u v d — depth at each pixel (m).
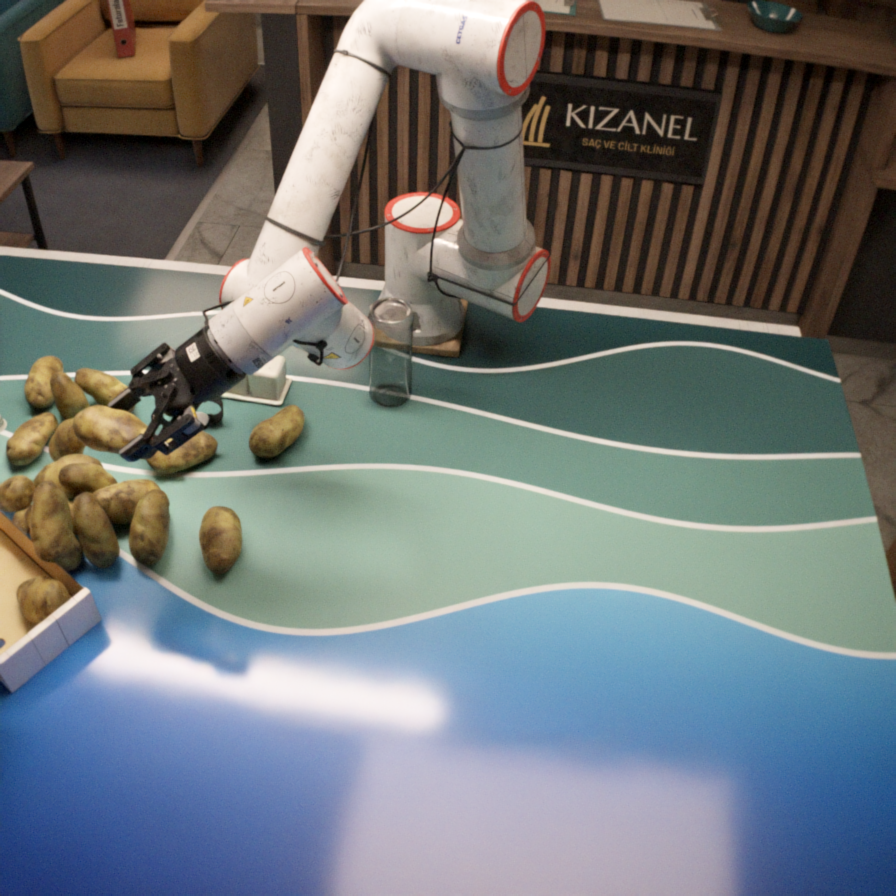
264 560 1.193
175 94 3.521
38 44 3.489
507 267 1.295
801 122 2.388
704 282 2.806
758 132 2.439
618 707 1.006
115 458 1.339
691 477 1.277
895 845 0.832
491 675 1.050
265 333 0.992
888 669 1.007
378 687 1.044
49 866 0.868
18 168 2.970
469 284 1.357
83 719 1.011
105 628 1.111
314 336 1.031
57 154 3.946
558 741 0.978
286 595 1.149
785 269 2.704
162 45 3.721
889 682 0.993
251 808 0.927
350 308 1.075
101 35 3.912
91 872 0.865
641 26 2.202
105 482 1.225
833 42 2.170
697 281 2.835
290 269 0.991
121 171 3.793
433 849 0.886
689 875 0.840
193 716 1.016
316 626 1.112
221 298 1.151
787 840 0.857
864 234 2.479
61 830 0.901
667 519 1.220
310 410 1.409
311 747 0.985
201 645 1.092
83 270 1.715
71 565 1.157
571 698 1.020
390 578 1.166
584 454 1.321
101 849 0.886
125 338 1.554
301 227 1.115
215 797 0.937
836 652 1.035
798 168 2.477
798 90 2.327
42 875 0.859
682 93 2.421
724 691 1.010
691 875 0.840
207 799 0.935
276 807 0.928
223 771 0.962
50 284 1.684
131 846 0.890
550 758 0.962
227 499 1.275
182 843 0.894
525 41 1.027
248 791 0.943
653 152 2.559
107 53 3.679
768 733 0.961
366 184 2.849
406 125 2.685
